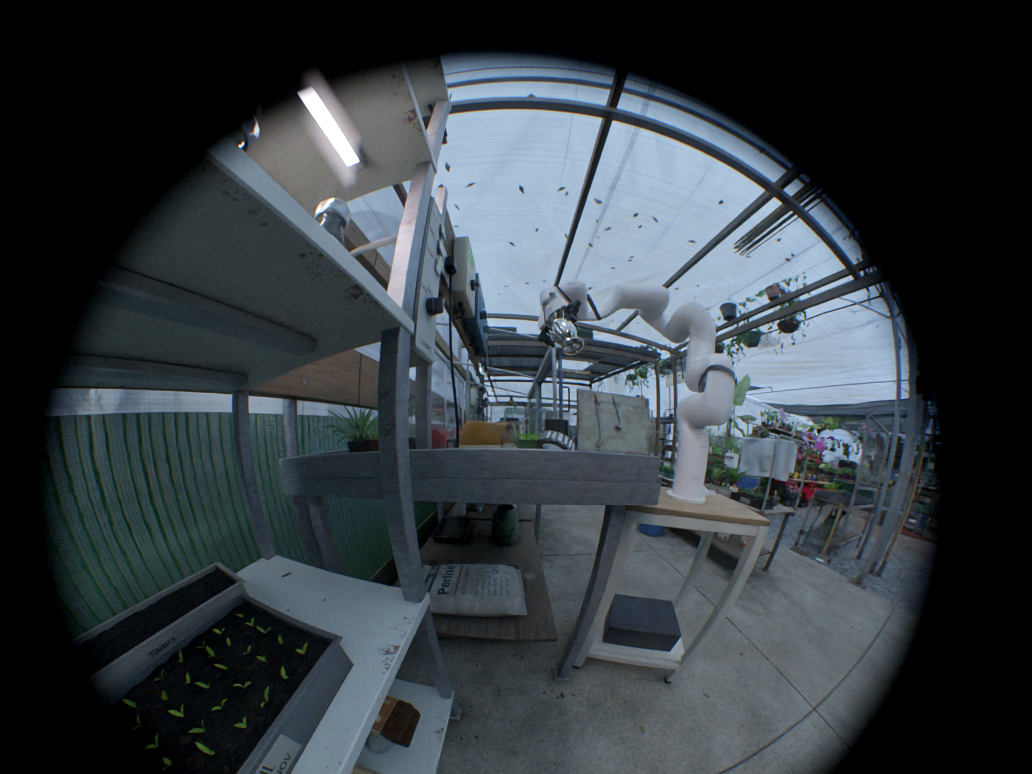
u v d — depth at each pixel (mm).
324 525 501
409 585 287
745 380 2865
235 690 63
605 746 300
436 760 226
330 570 527
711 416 336
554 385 1028
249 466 291
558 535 1857
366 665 172
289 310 110
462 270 388
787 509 687
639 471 346
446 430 706
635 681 501
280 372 237
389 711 287
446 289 391
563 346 357
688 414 414
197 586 146
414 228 154
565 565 1386
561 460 355
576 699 488
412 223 151
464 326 620
